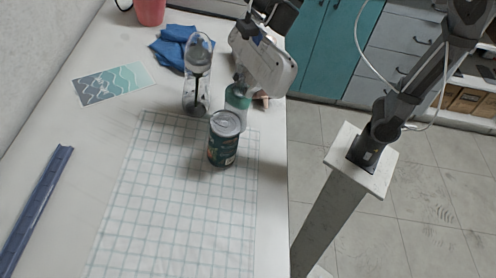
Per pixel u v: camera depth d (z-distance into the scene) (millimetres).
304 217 1730
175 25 1003
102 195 630
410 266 1664
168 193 656
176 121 774
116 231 592
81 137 702
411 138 2252
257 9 643
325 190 908
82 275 538
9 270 517
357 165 811
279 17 634
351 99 2204
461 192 2030
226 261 593
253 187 699
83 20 905
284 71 621
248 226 642
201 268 578
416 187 1991
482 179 2130
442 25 596
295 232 1668
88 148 688
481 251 1793
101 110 756
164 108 794
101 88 797
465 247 1790
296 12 635
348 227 1739
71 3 828
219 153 676
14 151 655
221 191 680
